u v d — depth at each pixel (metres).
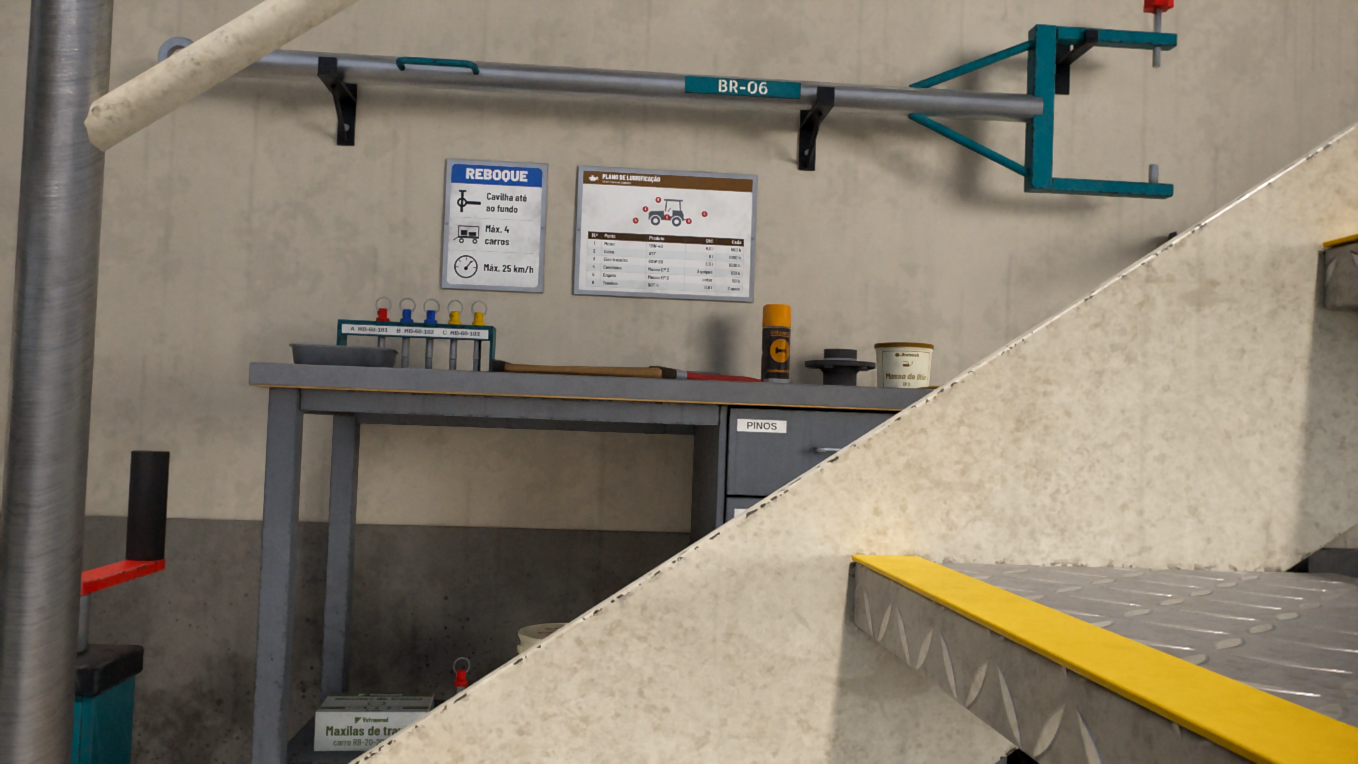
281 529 1.901
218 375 2.472
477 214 2.520
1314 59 2.694
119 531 2.438
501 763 0.562
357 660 2.467
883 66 2.612
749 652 0.573
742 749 0.571
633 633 0.569
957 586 0.463
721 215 2.562
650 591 0.571
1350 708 0.278
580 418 1.962
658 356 2.548
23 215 0.546
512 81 2.387
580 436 2.528
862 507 0.581
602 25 2.565
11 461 0.540
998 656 0.371
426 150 2.525
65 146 0.546
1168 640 0.367
